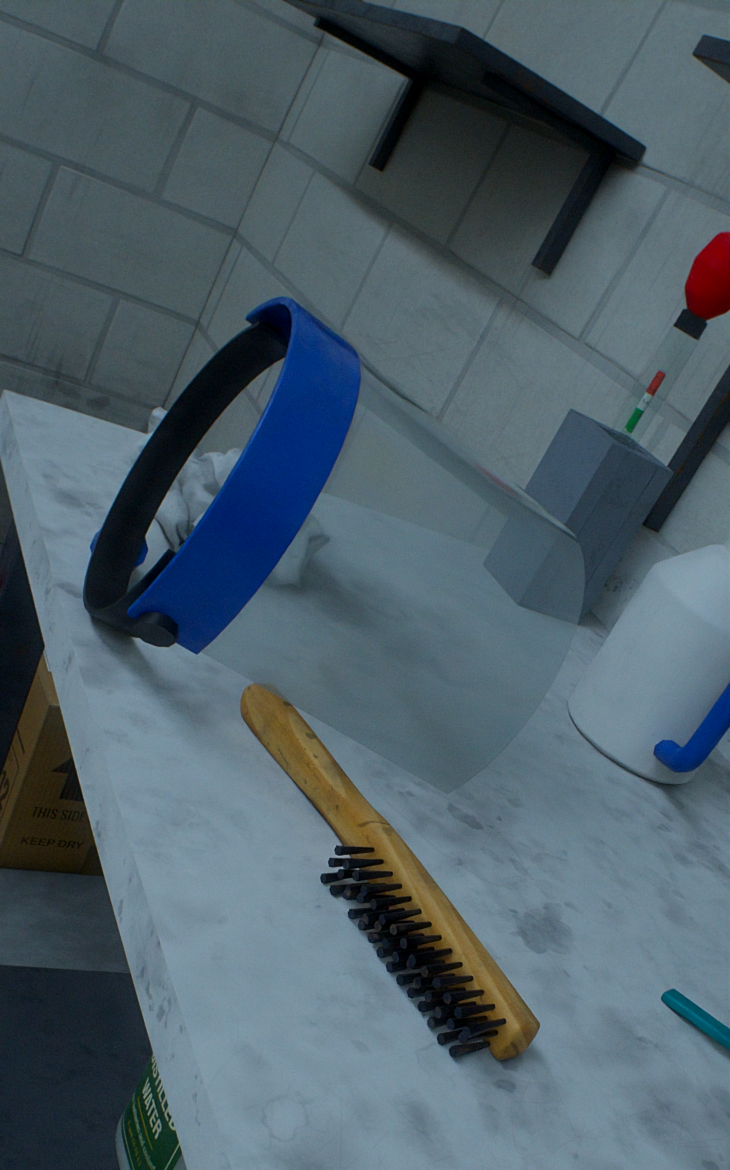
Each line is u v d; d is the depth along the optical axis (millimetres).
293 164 1994
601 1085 511
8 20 1748
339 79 1887
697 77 1138
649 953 632
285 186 2009
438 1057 470
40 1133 1076
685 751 776
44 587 648
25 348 2161
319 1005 459
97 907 1673
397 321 1595
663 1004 595
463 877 596
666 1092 532
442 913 510
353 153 1795
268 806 557
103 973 1290
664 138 1171
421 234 1576
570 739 830
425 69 1484
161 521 731
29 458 753
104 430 870
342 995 471
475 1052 485
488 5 1511
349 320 1717
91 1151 1090
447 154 1544
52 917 1608
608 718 823
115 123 1943
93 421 874
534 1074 493
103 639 606
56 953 1557
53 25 1783
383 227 1670
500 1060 489
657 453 1131
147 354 2274
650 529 1107
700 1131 520
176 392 2321
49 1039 1174
